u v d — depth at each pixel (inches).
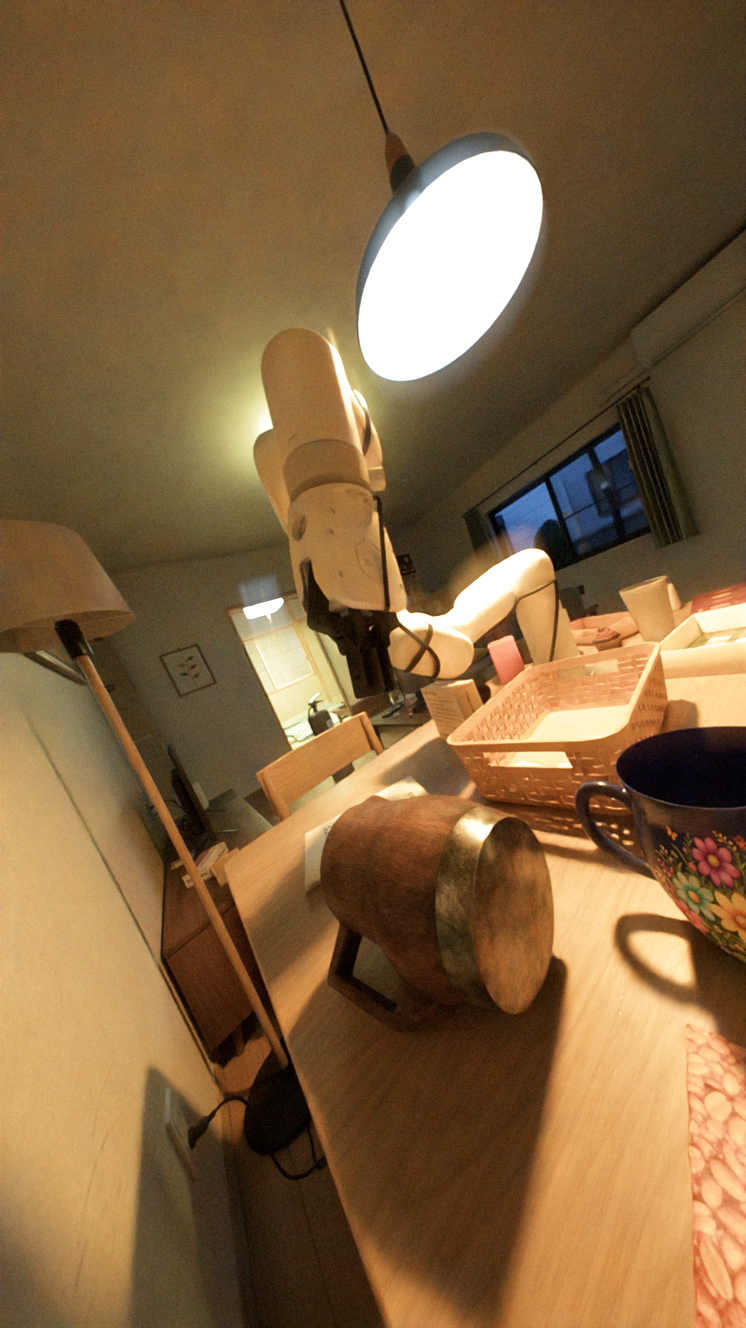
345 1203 7.46
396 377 30.70
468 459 152.56
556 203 62.98
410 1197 7.14
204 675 132.21
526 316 85.52
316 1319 23.20
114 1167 17.61
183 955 37.81
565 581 156.55
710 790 10.06
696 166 68.06
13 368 53.49
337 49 38.17
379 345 28.77
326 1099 9.19
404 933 8.65
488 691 35.72
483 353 91.44
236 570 145.63
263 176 44.58
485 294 28.25
